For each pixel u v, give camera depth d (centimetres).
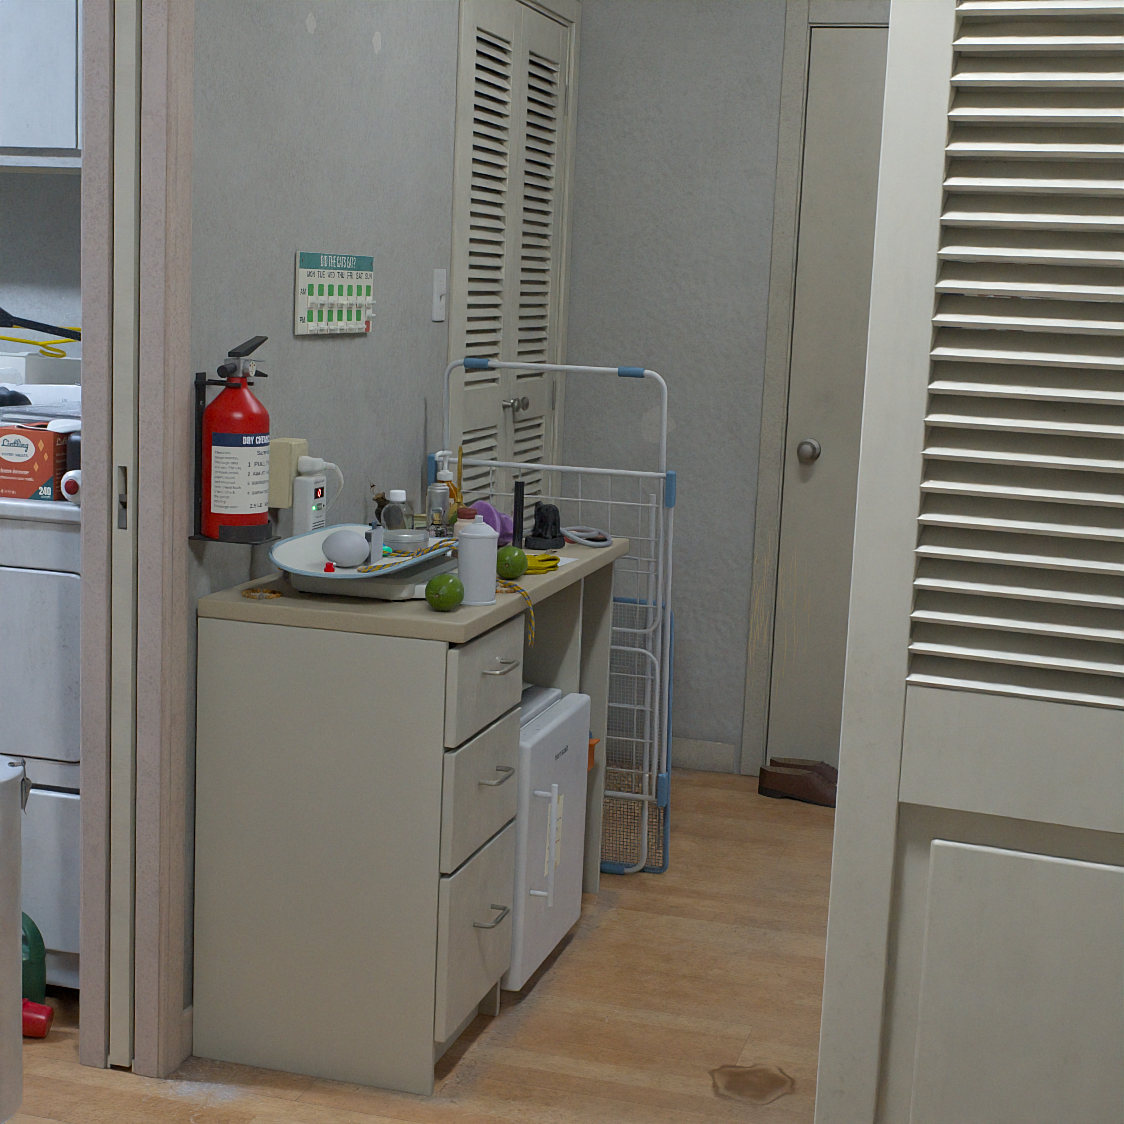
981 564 147.6
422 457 403.0
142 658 293.5
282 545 309.6
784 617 501.3
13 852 222.6
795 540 497.5
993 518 145.1
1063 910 147.0
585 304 503.5
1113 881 145.2
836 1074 155.5
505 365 393.5
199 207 292.6
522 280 472.5
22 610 322.2
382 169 366.3
